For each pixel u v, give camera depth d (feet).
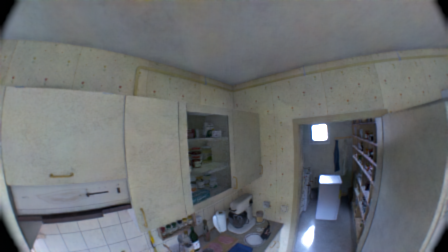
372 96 2.557
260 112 4.924
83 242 1.318
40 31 0.790
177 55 3.127
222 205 4.633
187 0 1.560
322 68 3.507
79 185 1.184
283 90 4.371
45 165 0.799
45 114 0.861
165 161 2.237
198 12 1.844
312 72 3.596
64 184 1.010
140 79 2.941
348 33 1.978
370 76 2.552
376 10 1.098
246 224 4.189
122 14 1.490
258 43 2.824
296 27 2.170
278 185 4.361
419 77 1.422
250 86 5.026
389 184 1.670
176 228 2.992
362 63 2.581
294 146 4.064
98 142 1.448
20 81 0.742
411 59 1.529
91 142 1.369
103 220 1.848
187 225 3.203
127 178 1.751
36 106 0.748
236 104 5.621
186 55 3.182
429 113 0.597
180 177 2.420
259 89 4.958
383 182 2.005
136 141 1.894
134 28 1.900
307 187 8.429
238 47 2.991
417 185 0.722
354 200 7.062
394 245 0.723
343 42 2.330
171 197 2.214
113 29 1.739
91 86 2.052
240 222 3.873
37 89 0.745
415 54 1.387
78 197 1.128
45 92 0.850
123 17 1.560
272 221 4.325
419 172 0.739
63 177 0.929
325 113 3.500
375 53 2.344
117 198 1.585
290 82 4.208
